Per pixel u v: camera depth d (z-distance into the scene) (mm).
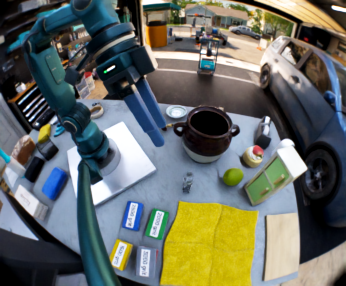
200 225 336
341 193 548
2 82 773
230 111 2105
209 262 261
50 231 269
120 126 580
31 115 1250
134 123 619
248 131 589
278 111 2185
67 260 185
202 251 284
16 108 1018
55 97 223
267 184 299
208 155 404
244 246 280
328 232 674
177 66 3423
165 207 377
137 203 363
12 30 520
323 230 725
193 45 5585
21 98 1019
